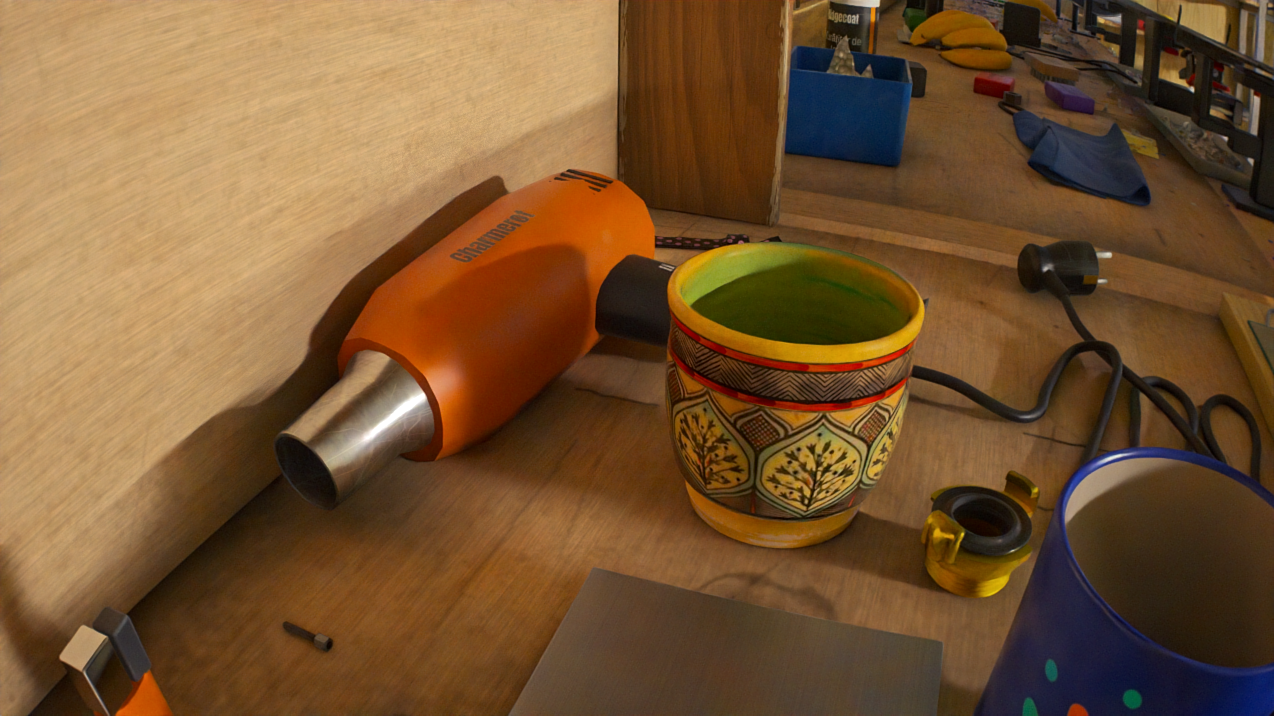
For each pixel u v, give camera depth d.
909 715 0.234
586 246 0.391
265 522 0.319
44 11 0.182
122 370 0.255
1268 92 0.681
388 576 0.297
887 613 0.282
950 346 0.451
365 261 0.375
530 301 0.360
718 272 0.330
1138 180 0.713
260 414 0.328
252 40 0.277
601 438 0.375
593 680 0.249
